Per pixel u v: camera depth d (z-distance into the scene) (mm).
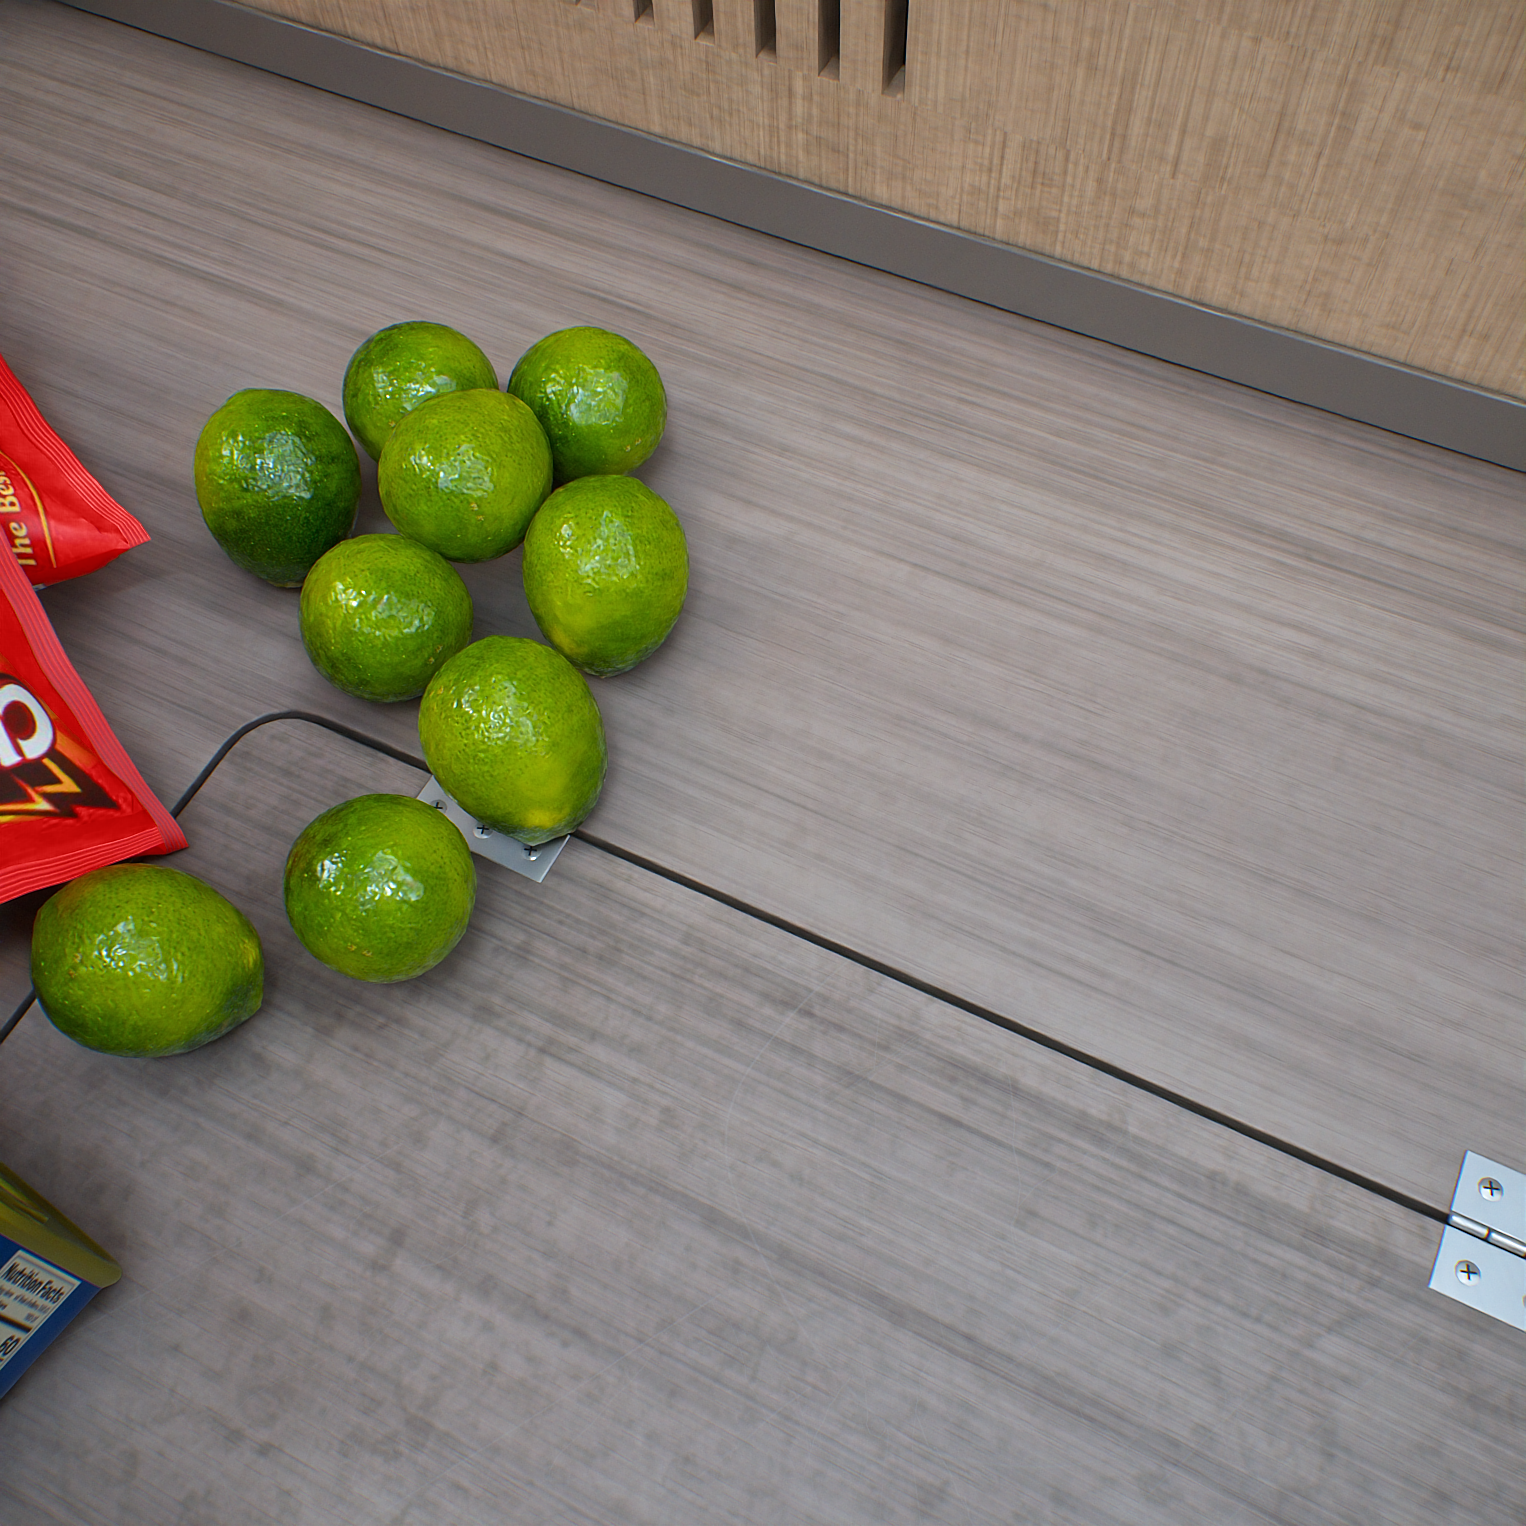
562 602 486
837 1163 437
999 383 580
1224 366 570
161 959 419
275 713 520
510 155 653
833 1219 430
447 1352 416
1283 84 479
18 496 503
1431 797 488
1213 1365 408
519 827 466
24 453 531
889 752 503
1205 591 530
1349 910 470
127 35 700
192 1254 432
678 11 560
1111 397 575
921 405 576
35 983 425
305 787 504
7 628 479
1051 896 476
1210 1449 398
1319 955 463
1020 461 561
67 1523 399
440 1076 454
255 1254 431
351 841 428
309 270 623
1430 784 490
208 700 522
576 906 480
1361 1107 440
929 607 531
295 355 600
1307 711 505
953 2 508
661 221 630
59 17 708
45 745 417
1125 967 463
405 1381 413
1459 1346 408
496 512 486
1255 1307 415
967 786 496
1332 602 526
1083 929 470
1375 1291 416
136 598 545
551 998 465
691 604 535
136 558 553
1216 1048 450
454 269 620
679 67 580
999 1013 458
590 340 522
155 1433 409
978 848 485
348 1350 417
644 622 493
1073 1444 400
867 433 571
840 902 477
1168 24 480
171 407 589
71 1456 407
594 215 633
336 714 518
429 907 428
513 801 456
